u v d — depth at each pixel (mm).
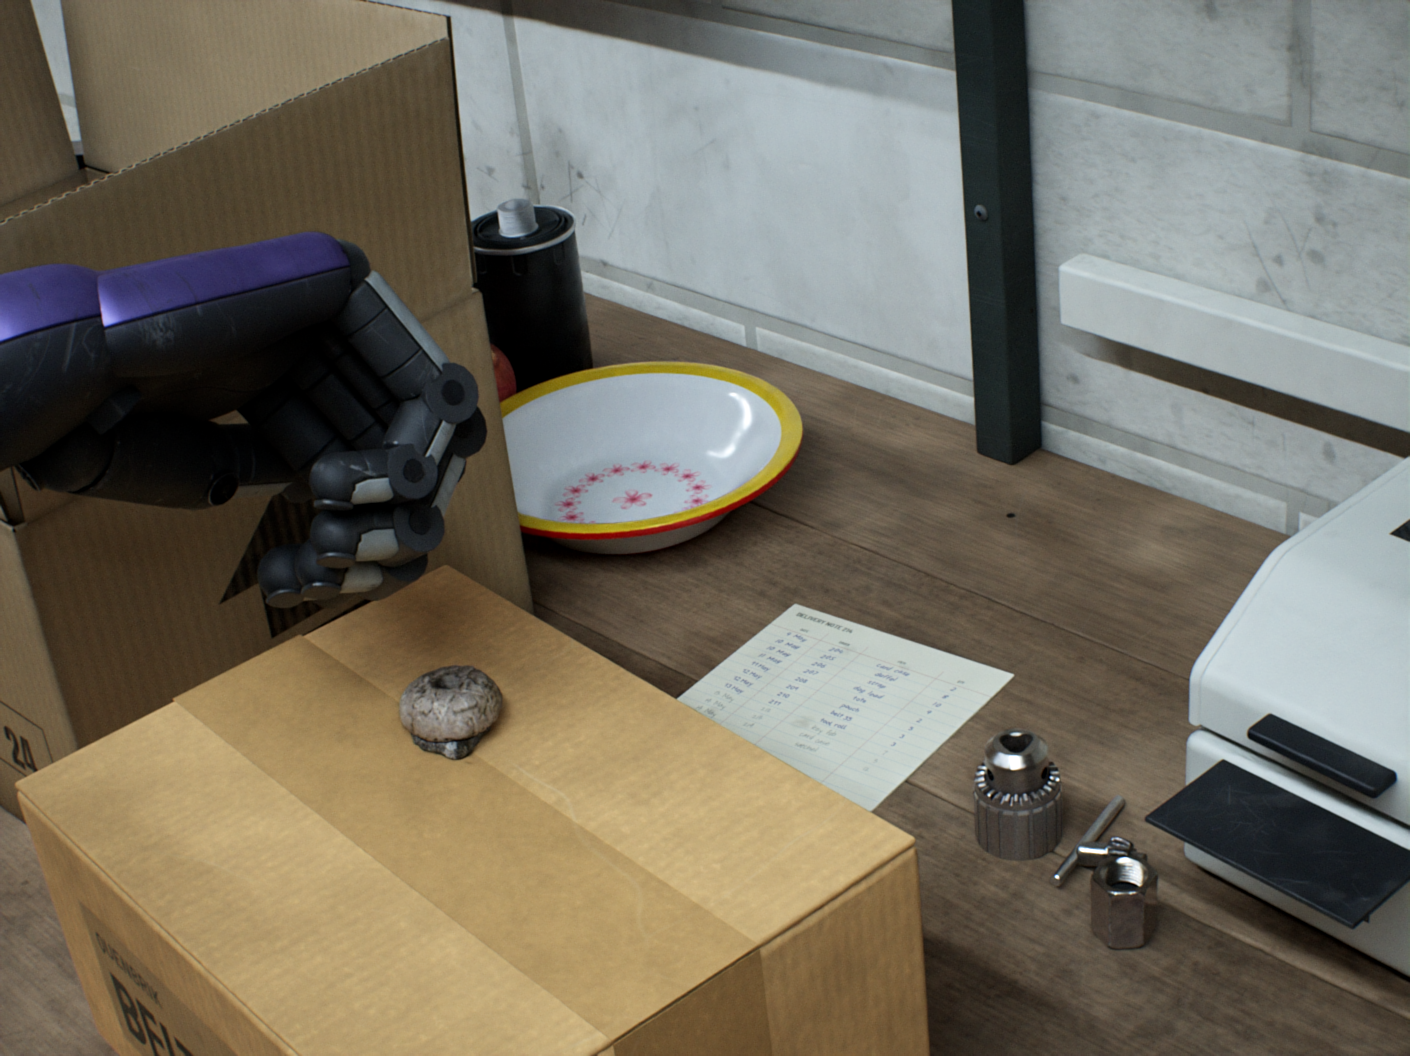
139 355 800
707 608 1307
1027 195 1340
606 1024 793
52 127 1411
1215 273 1275
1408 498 1045
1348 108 1160
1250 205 1236
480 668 1002
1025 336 1382
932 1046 977
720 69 1503
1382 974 982
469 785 926
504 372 1477
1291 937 1011
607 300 1694
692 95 1535
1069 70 1288
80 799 943
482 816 906
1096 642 1239
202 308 811
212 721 985
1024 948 1026
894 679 1222
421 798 921
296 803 927
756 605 1304
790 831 879
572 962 824
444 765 939
